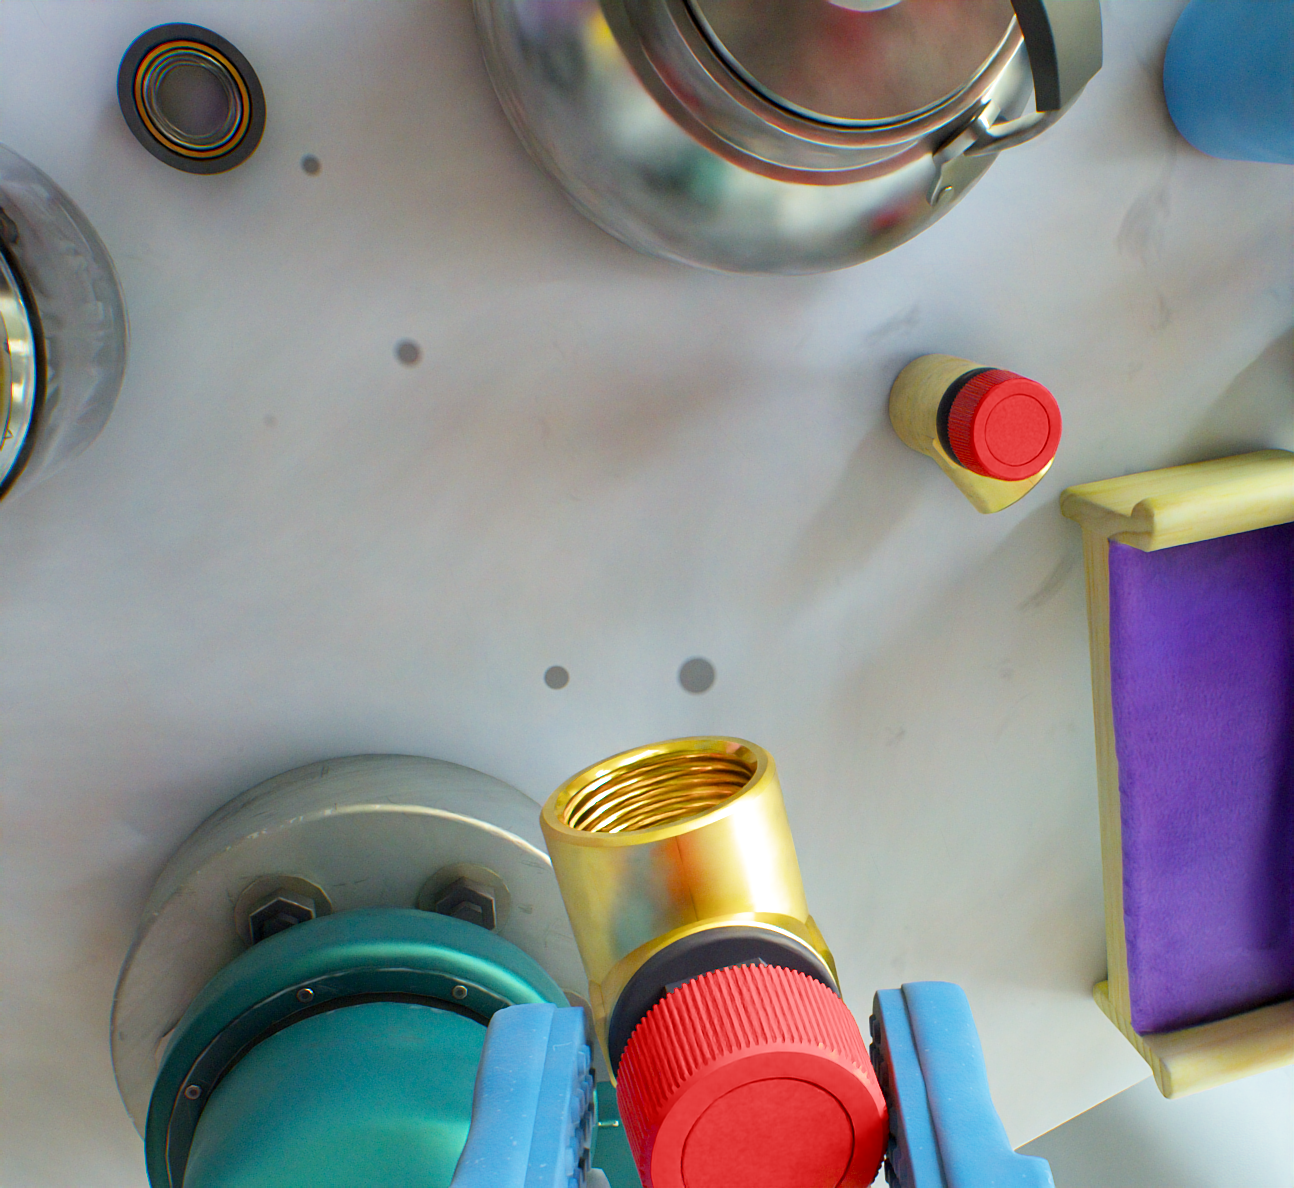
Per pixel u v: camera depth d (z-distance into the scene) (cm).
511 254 40.3
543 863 41.9
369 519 41.7
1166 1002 50.2
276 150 37.8
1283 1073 84.2
